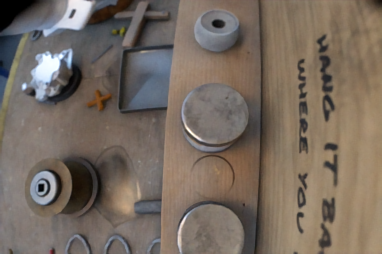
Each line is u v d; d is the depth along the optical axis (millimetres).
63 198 532
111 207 691
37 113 615
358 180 139
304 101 204
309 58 182
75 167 606
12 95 589
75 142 647
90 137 649
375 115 114
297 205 237
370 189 128
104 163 666
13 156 634
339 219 164
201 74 333
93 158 661
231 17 271
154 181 687
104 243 709
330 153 172
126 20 574
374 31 90
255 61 332
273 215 309
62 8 264
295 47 207
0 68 676
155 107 620
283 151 271
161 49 604
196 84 336
